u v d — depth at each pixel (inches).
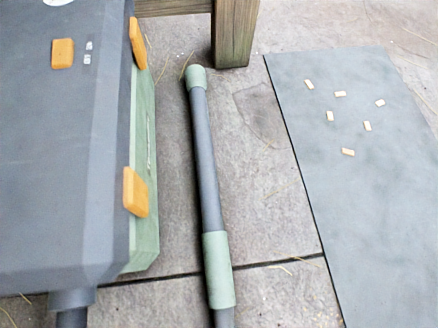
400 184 16.40
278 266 14.28
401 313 13.28
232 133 17.83
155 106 18.61
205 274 13.33
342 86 19.66
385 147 17.52
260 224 15.32
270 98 19.15
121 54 9.29
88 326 12.87
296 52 21.01
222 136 17.72
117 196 7.32
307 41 21.83
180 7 15.40
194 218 15.37
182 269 14.18
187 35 21.73
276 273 14.20
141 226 10.31
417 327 13.01
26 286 5.88
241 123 18.18
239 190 16.16
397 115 18.68
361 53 21.24
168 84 19.47
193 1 15.13
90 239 6.14
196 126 16.45
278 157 17.16
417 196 16.08
